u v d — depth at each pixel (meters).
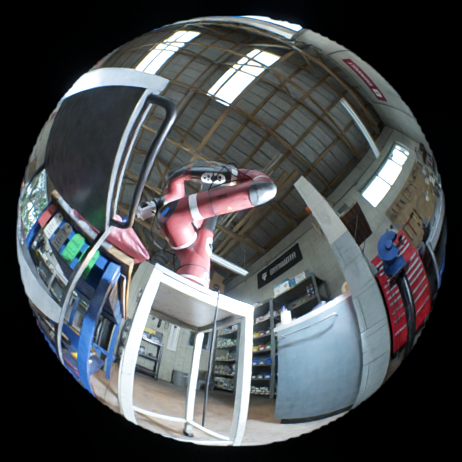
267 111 2.900
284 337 0.816
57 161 0.185
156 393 0.714
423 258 0.449
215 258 3.175
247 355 0.322
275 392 1.158
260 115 3.004
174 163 4.284
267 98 2.688
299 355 0.630
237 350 2.371
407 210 1.056
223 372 2.320
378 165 1.864
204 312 0.478
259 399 1.094
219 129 3.468
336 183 3.109
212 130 2.593
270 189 0.584
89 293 0.467
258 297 3.531
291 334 0.789
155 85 0.153
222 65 2.313
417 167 0.657
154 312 0.525
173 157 4.165
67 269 0.376
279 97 2.624
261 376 1.564
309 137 2.880
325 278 2.254
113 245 0.446
